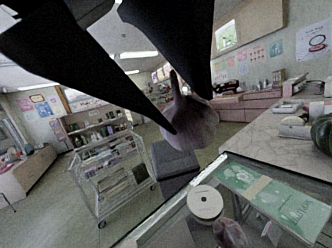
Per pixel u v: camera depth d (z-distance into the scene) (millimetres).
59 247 1172
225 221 225
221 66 3092
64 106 4197
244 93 2538
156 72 5494
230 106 2915
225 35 2607
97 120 2676
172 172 852
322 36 1733
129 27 2037
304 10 1783
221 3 2076
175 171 852
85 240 1170
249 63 2573
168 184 871
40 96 3904
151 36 89
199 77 76
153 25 78
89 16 77
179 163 873
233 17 2373
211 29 59
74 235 1250
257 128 609
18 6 55
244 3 2188
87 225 1321
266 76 2417
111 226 1237
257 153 434
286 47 2059
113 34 2110
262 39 2276
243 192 296
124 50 2871
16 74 2586
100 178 2158
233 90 3042
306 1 1743
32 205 1927
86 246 1115
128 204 1446
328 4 1612
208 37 60
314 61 1867
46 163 3227
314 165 329
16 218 1733
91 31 1874
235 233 205
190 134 84
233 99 2581
